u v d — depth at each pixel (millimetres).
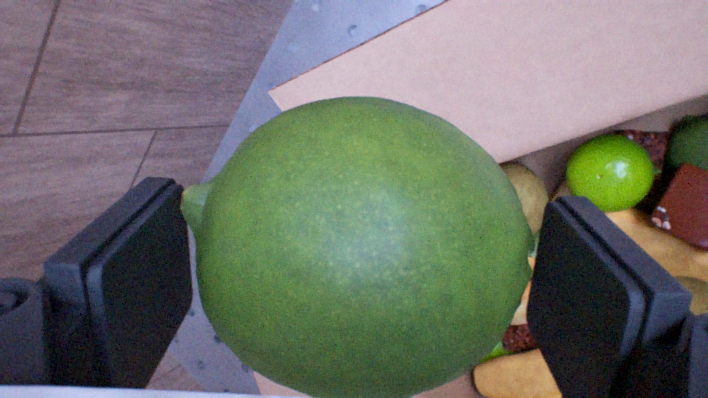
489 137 305
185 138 554
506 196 96
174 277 106
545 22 255
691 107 402
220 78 534
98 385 80
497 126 299
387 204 84
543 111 288
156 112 491
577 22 253
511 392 401
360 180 85
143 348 91
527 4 251
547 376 380
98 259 76
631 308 73
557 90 279
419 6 494
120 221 86
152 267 94
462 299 87
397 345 86
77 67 389
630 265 78
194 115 540
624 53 260
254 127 605
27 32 341
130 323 86
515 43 265
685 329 77
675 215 332
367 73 290
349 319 84
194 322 674
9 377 55
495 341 99
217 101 556
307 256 84
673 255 367
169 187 105
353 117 94
